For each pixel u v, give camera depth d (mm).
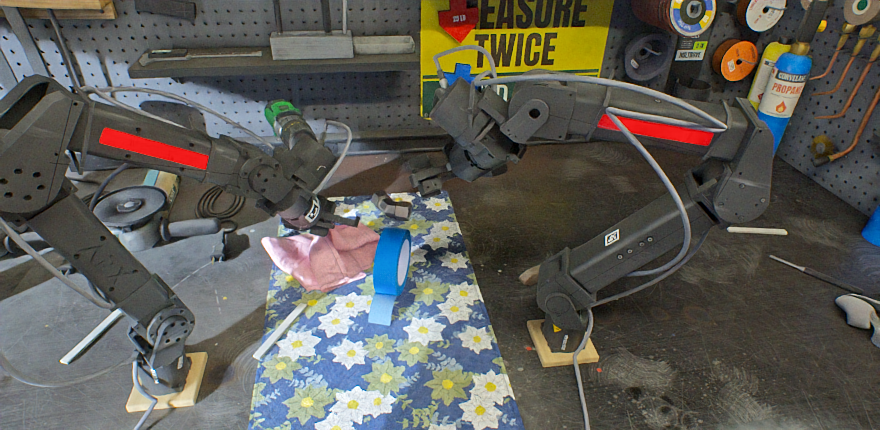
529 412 723
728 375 784
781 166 1336
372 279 932
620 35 1303
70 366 767
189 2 1090
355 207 1121
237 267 957
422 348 806
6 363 510
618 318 876
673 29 1124
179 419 700
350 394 735
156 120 600
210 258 963
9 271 933
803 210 1167
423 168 728
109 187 1169
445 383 754
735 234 1084
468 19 1198
